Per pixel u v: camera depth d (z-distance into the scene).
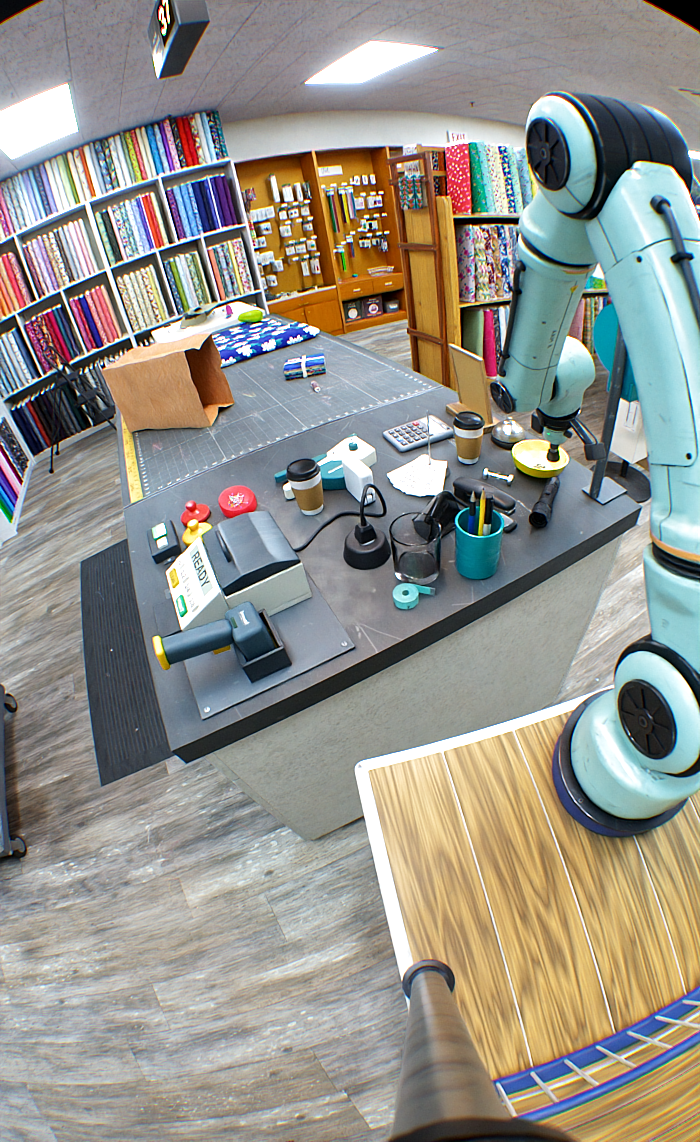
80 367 3.649
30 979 0.933
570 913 0.336
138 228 2.831
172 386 1.179
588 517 0.778
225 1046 0.830
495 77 1.862
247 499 0.941
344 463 0.869
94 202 2.540
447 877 0.391
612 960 0.288
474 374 0.945
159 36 0.386
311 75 1.853
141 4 0.462
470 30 1.040
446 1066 0.082
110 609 2.136
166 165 2.493
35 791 1.492
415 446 1.001
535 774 0.448
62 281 2.822
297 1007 0.924
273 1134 0.591
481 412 1.023
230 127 2.840
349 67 1.738
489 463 0.932
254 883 1.216
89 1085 0.655
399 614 0.697
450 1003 0.182
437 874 0.395
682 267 0.158
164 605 0.744
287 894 1.183
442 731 1.045
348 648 0.663
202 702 0.635
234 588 0.657
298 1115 0.648
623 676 0.309
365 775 0.485
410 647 0.688
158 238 2.971
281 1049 0.824
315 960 1.028
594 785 0.359
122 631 2.019
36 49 0.472
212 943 1.082
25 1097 0.532
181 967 1.023
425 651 0.743
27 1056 0.685
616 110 0.121
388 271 4.505
